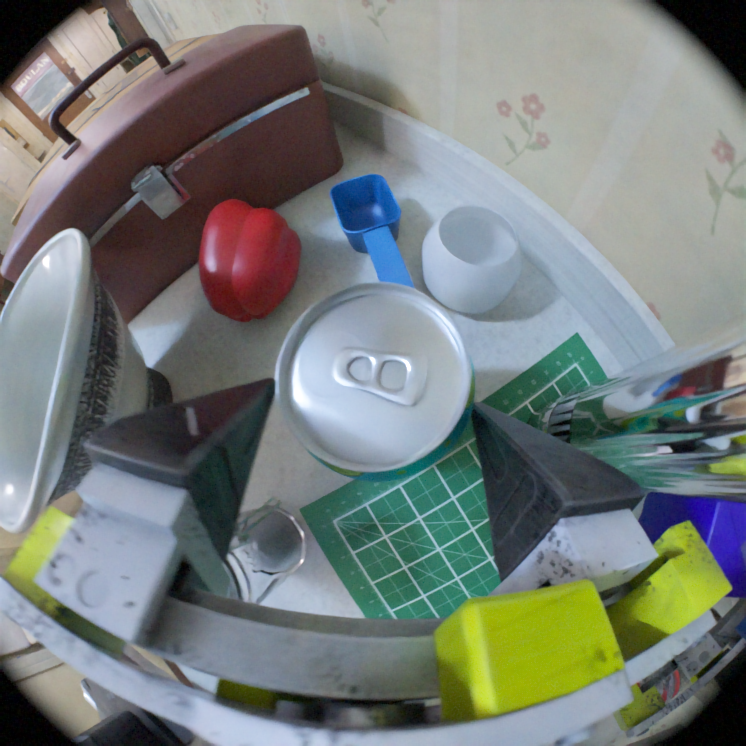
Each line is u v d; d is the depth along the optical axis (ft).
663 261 0.365
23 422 0.438
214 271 0.555
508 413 0.603
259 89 0.473
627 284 0.471
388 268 0.607
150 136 0.423
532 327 0.646
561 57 0.245
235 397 0.253
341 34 0.539
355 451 0.277
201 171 0.589
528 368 0.618
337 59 0.664
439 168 0.718
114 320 0.447
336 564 0.575
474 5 0.252
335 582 0.571
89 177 0.394
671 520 0.289
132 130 0.381
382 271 0.608
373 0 0.360
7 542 2.374
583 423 0.349
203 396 0.242
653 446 0.205
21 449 0.402
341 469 0.289
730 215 0.187
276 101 0.523
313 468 0.641
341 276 0.747
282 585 0.582
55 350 0.537
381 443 0.276
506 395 0.612
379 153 0.858
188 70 0.389
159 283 0.801
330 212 0.811
